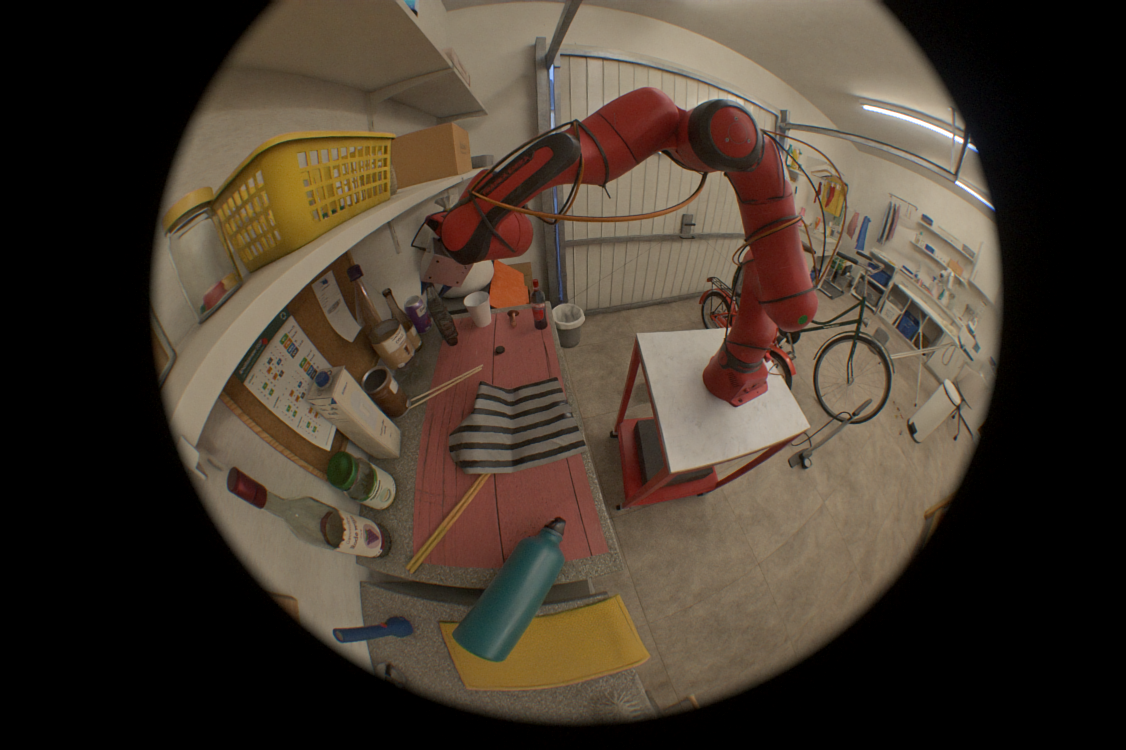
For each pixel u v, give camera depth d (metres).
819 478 0.700
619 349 1.818
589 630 0.116
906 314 1.350
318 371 0.247
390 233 0.584
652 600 0.450
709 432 0.462
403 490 0.281
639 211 1.739
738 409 0.499
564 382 0.525
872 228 1.899
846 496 0.498
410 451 0.352
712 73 1.148
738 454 0.399
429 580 0.152
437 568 0.176
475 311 0.638
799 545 0.430
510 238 0.372
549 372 0.548
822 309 2.107
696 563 0.570
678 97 1.254
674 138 0.289
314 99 0.170
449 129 0.514
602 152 0.281
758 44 0.764
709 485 0.764
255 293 0.058
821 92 0.929
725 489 0.868
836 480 0.626
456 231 0.301
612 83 1.153
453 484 0.314
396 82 0.347
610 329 2.015
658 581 0.532
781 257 0.309
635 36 0.956
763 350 0.433
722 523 0.714
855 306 0.871
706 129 0.214
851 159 1.764
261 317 0.056
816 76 0.744
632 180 1.581
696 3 0.573
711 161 0.244
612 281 2.045
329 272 0.314
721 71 1.134
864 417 0.703
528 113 1.198
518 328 0.679
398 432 0.370
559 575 0.199
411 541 0.203
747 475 0.899
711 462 0.399
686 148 0.275
